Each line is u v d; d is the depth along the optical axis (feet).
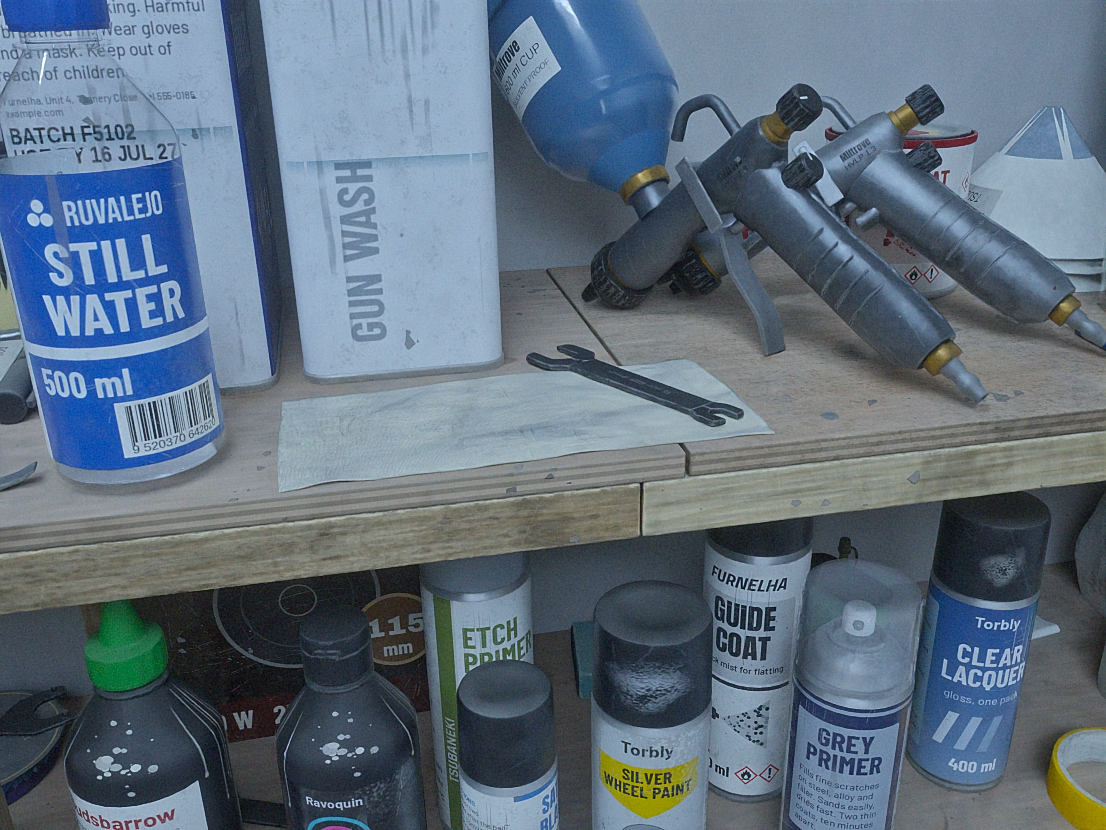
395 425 1.535
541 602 2.748
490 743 1.636
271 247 1.962
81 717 1.561
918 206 1.858
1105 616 2.802
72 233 1.193
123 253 1.222
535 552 2.685
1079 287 2.132
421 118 1.576
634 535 1.465
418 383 1.704
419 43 1.535
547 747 1.684
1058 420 1.544
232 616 2.271
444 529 1.398
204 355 1.356
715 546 2.012
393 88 1.552
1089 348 1.804
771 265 2.374
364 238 1.629
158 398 1.301
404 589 2.344
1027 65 2.448
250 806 2.193
